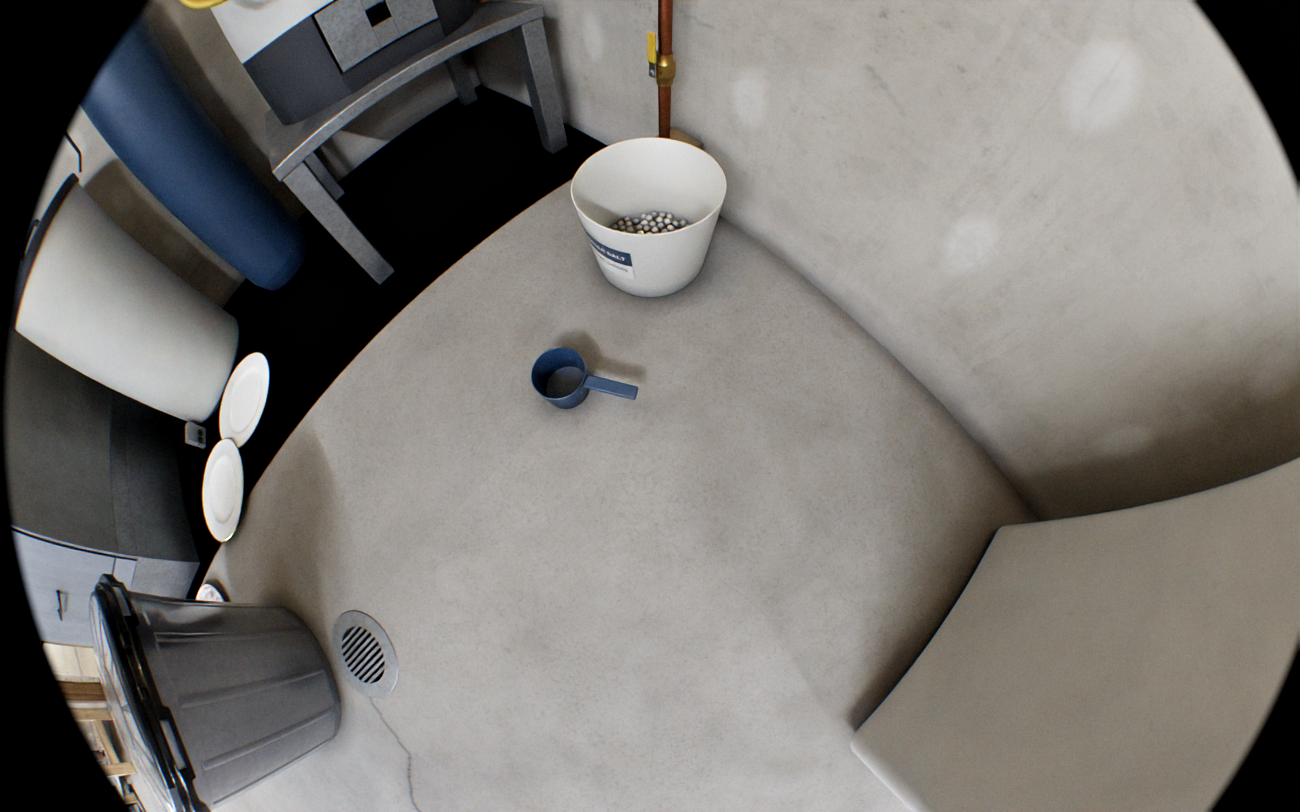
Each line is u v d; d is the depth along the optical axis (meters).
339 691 0.488
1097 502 0.442
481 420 0.654
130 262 0.247
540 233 0.774
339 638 0.521
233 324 0.674
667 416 0.662
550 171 0.834
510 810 0.447
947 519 0.615
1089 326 0.325
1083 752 0.138
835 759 0.491
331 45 0.292
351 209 0.826
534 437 0.648
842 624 0.566
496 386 0.673
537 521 0.608
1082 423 0.410
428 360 0.686
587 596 0.577
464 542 0.594
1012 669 0.317
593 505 0.618
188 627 0.231
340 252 0.777
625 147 0.606
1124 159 0.160
